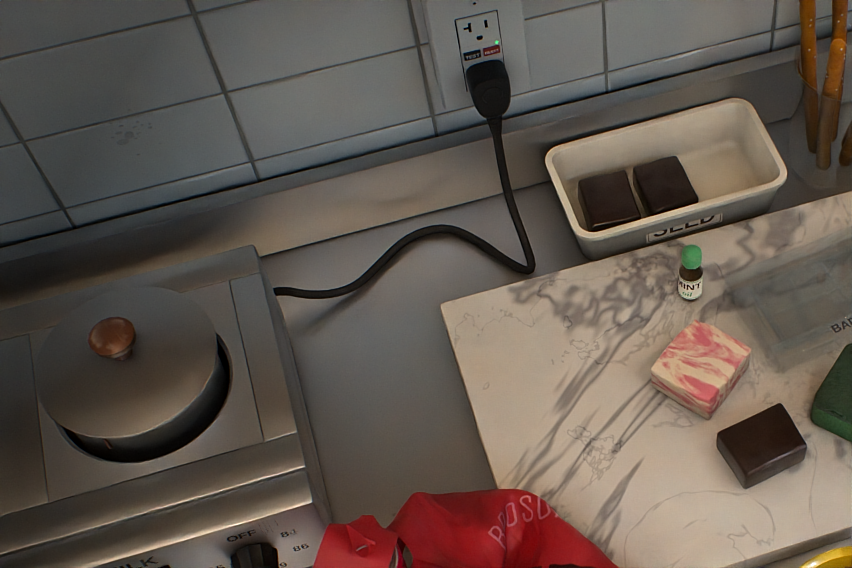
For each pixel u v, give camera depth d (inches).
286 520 35.73
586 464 39.37
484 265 44.60
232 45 38.64
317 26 39.05
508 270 44.48
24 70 37.07
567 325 41.95
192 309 36.97
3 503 35.56
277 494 35.58
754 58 45.28
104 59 37.61
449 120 43.99
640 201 45.78
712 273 42.92
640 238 43.91
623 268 43.08
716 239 43.63
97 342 34.94
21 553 34.83
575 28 42.39
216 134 41.25
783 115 47.48
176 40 37.86
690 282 41.33
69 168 40.49
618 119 44.86
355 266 44.66
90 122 39.30
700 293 42.11
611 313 42.17
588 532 38.22
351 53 40.30
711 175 46.33
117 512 35.37
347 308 43.77
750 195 43.58
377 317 43.57
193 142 41.22
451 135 43.68
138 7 36.56
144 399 35.32
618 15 42.53
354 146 43.58
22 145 39.25
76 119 39.04
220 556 36.19
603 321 42.01
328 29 39.27
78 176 40.87
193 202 42.37
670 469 39.24
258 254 40.32
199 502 35.52
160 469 36.04
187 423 36.27
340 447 41.06
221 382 37.44
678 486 38.94
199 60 38.70
